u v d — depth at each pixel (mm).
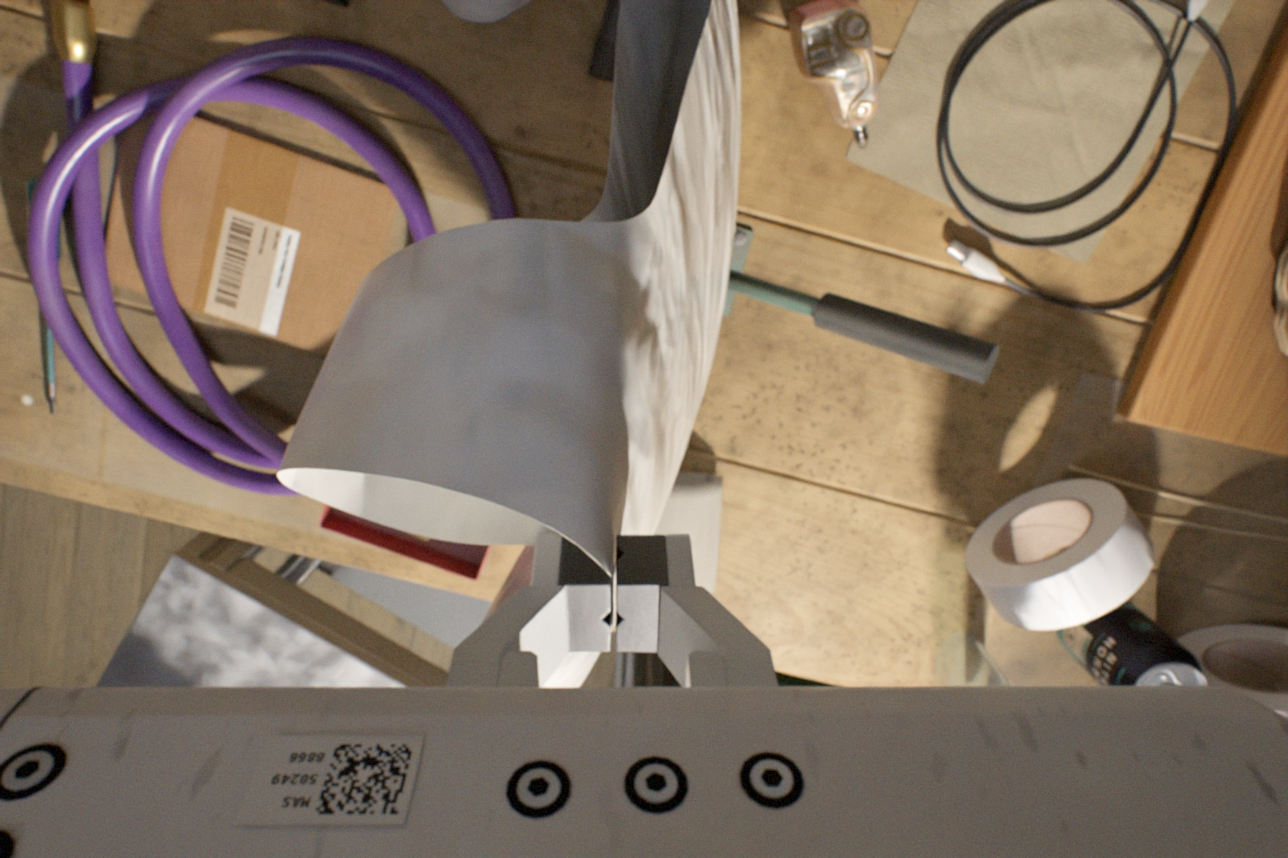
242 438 575
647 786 109
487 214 569
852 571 641
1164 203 558
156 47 544
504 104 548
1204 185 554
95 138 534
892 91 540
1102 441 607
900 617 652
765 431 610
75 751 112
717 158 313
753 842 103
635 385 185
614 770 111
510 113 550
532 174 561
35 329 599
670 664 160
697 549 609
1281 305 546
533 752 113
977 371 425
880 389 599
